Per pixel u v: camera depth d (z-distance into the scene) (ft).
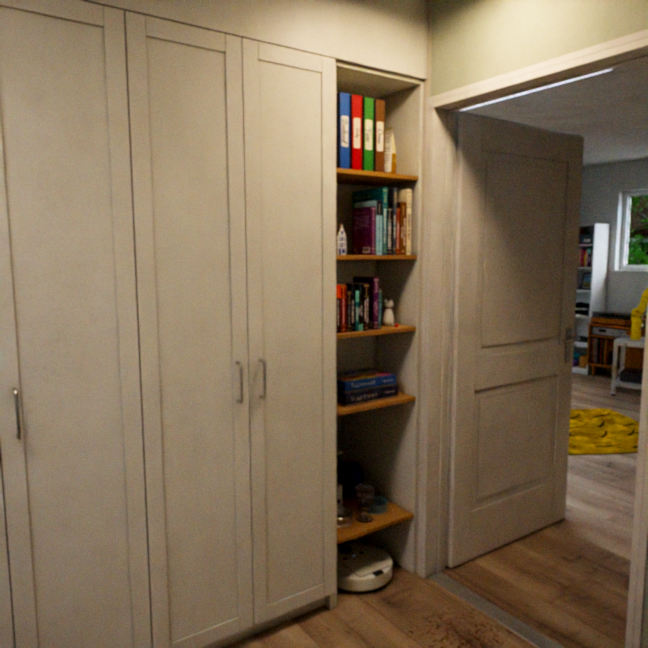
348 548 9.159
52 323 5.642
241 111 6.524
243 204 6.651
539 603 8.218
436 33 7.855
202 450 6.683
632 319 20.204
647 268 22.642
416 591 8.520
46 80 5.405
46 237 5.537
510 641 7.415
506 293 9.198
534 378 9.830
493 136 8.655
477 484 9.265
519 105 14.148
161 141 6.065
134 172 5.925
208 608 6.933
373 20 7.432
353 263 8.905
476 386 8.999
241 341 6.811
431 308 8.340
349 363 9.055
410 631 7.609
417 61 7.916
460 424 8.875
